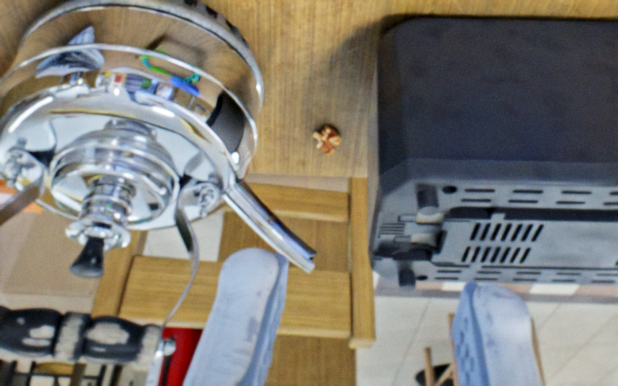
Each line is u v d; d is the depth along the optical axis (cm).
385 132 41.2
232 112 44.7
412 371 349.8
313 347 164.6
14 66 43.2
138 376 357.1
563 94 42.5
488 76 43.6
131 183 42.4
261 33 51.7
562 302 279.5
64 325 36.8
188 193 46.0
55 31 44.0
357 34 51.7
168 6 45.8
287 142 62.9
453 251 42.9
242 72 47.9
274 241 46.0
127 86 40.4
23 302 151.3
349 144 63.1
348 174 67.1
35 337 36.0
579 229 40.5
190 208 48.8
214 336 10.9
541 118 40.7
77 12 44.9
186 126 41.8
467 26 47.9
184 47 44.0
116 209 42.6
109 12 44.4
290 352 163.3
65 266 153.4
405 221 41.9
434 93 42.2
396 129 40.3
